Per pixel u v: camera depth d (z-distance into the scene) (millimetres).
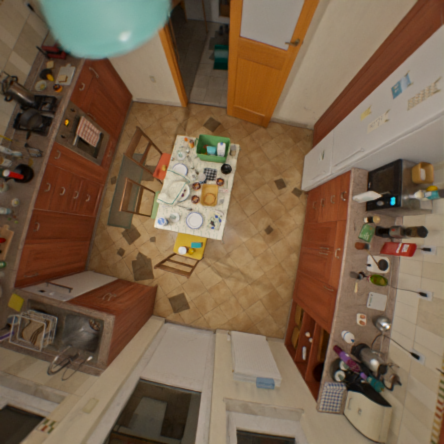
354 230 1197
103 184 2030
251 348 1579
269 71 1441
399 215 1112
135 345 1437
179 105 2251
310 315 1481
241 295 2022
